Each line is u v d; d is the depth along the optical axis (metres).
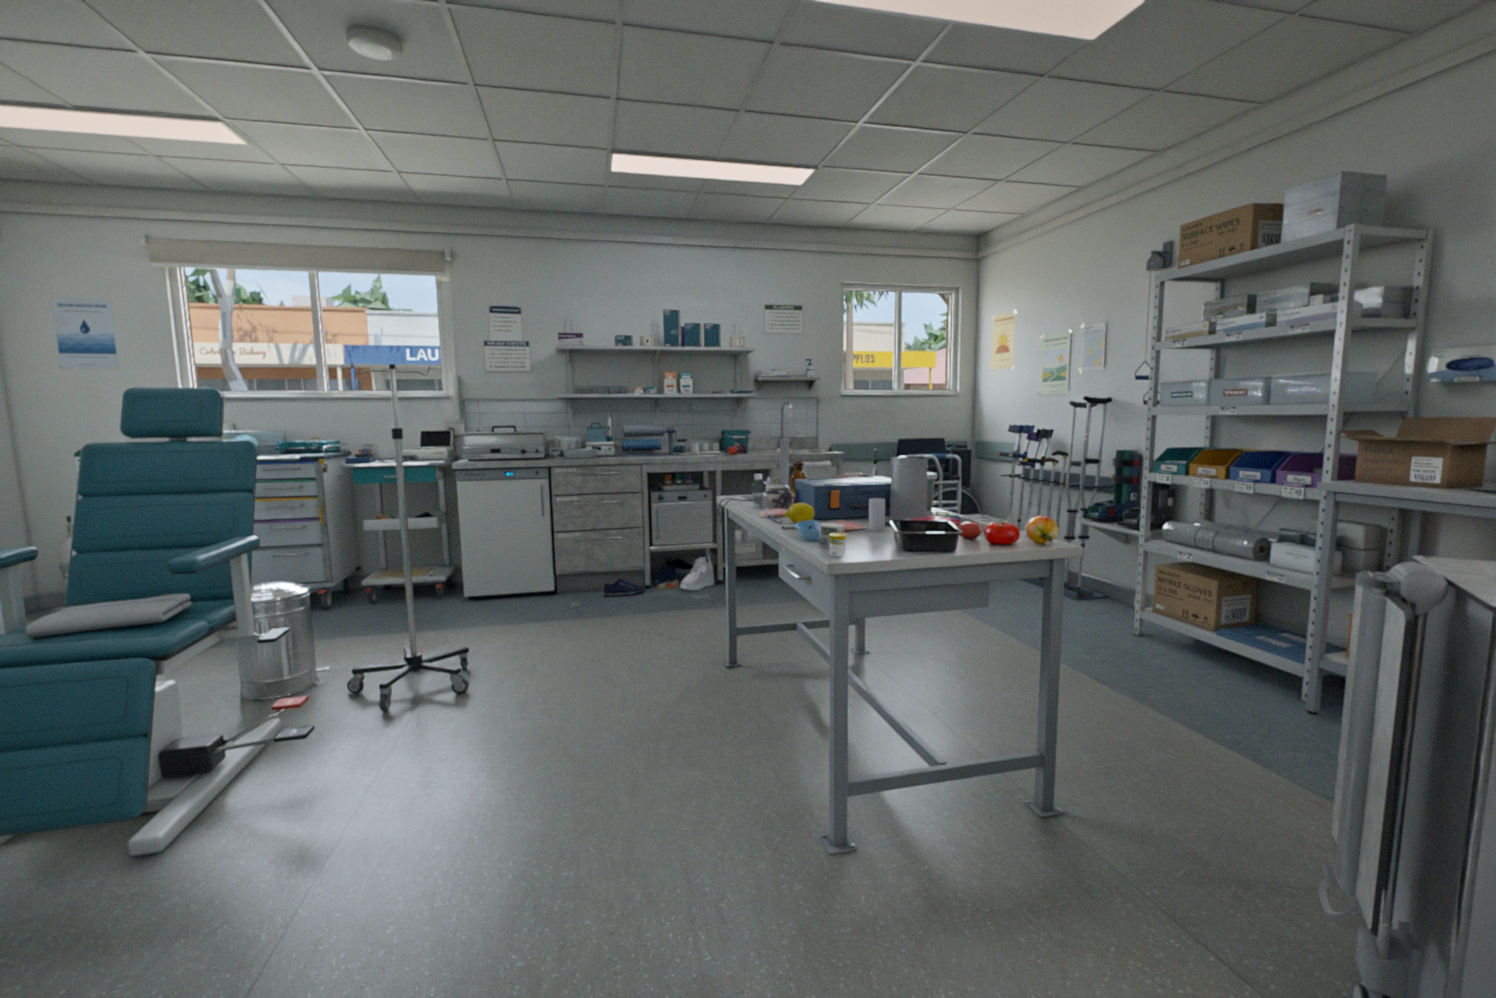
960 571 1.830
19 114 3.120
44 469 4.193
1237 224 2.968
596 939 1.523
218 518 2.372
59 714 1.782
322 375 4.532
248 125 3.295
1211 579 3.155
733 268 5.062
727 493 5.254
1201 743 2.386
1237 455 3.040
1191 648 3.339
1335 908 1.591
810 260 5.195
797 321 5.219
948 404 5.617
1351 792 1.257
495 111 3.174
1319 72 2.896
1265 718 2.574
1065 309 4.557
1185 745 2.373
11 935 1.555
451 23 2.452
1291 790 2.086
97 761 1.783
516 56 2.694
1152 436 3.404
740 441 4.942
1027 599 4.246
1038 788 1.994
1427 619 1.296
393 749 2.410
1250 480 2.890
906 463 2.314
